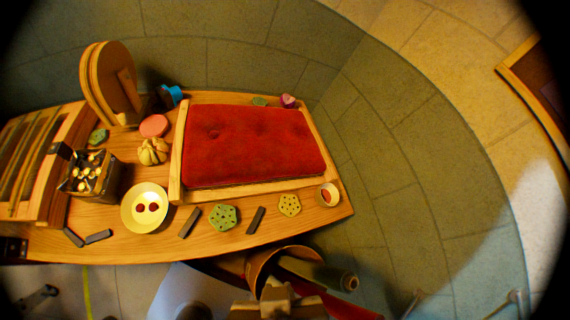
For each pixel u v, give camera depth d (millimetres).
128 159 292
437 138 273
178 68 396
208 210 316
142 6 182
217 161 312
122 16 175
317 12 326
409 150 357
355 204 576
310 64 519
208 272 632
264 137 397
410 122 342
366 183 521
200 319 395
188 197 297
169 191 261
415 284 297
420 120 311
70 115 193
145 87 402
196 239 276
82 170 187
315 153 431
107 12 142
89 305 340
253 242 315
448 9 129
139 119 339
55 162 145
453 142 233
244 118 397
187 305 466
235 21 317
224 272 779
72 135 196
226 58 424
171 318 413
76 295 320
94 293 402
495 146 135
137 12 188
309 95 684
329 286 347
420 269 295
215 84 507
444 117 246
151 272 661
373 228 489
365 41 412
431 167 296
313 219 395
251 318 104
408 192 365
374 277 457
